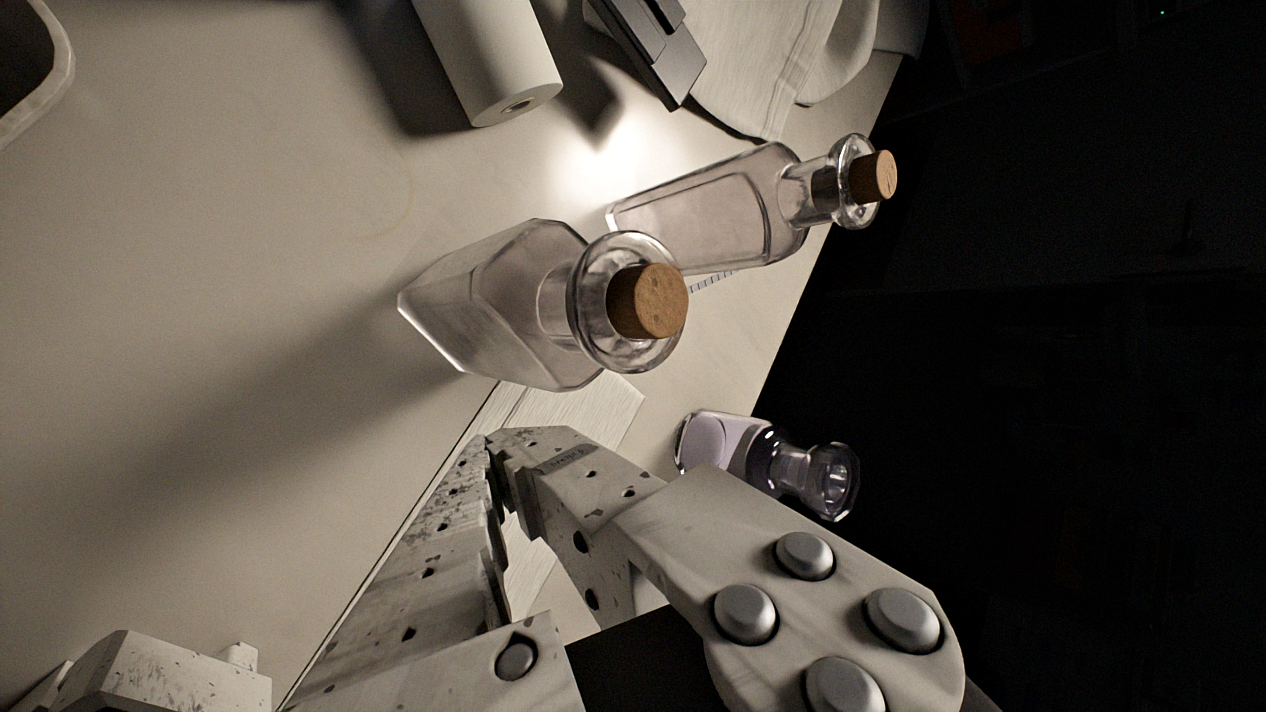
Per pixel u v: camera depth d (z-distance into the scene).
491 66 0.177
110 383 0.147
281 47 0.169
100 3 0.142
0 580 0.136
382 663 0.054
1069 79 1.811
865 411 2.393
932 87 1.899
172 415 0.156
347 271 0.185
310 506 0.181
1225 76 1.444
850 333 2.253
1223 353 2.713
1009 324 3.278
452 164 0.207
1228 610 3.218
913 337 2.716
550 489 0.080
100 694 0.101
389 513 0.199
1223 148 1.340
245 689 0.137
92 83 0.142
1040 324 3.149
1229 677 3.076
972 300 3.247
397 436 0.199
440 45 0.181
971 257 1.670
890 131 2.345
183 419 0.158
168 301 0.154
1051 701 3.126
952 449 3.224
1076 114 1.707
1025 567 3.570
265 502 0.173
